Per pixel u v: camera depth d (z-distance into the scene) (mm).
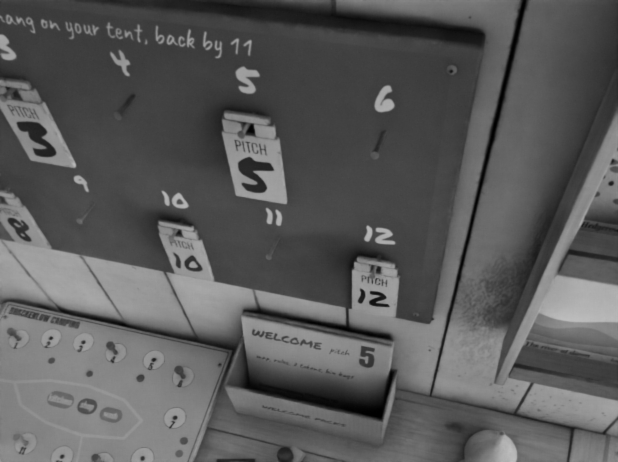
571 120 490
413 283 711
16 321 1091
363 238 663
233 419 1014
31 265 980
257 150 561
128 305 1014
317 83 502
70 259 927
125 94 571
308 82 504
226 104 548
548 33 434
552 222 571
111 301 1022
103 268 924
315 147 565
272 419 999
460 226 632
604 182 503
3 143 687
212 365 1025
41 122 607
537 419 975
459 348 848
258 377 994
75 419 1011
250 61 501
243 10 472
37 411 1022
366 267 677
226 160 613
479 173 563
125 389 1023
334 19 460
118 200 724
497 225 617
